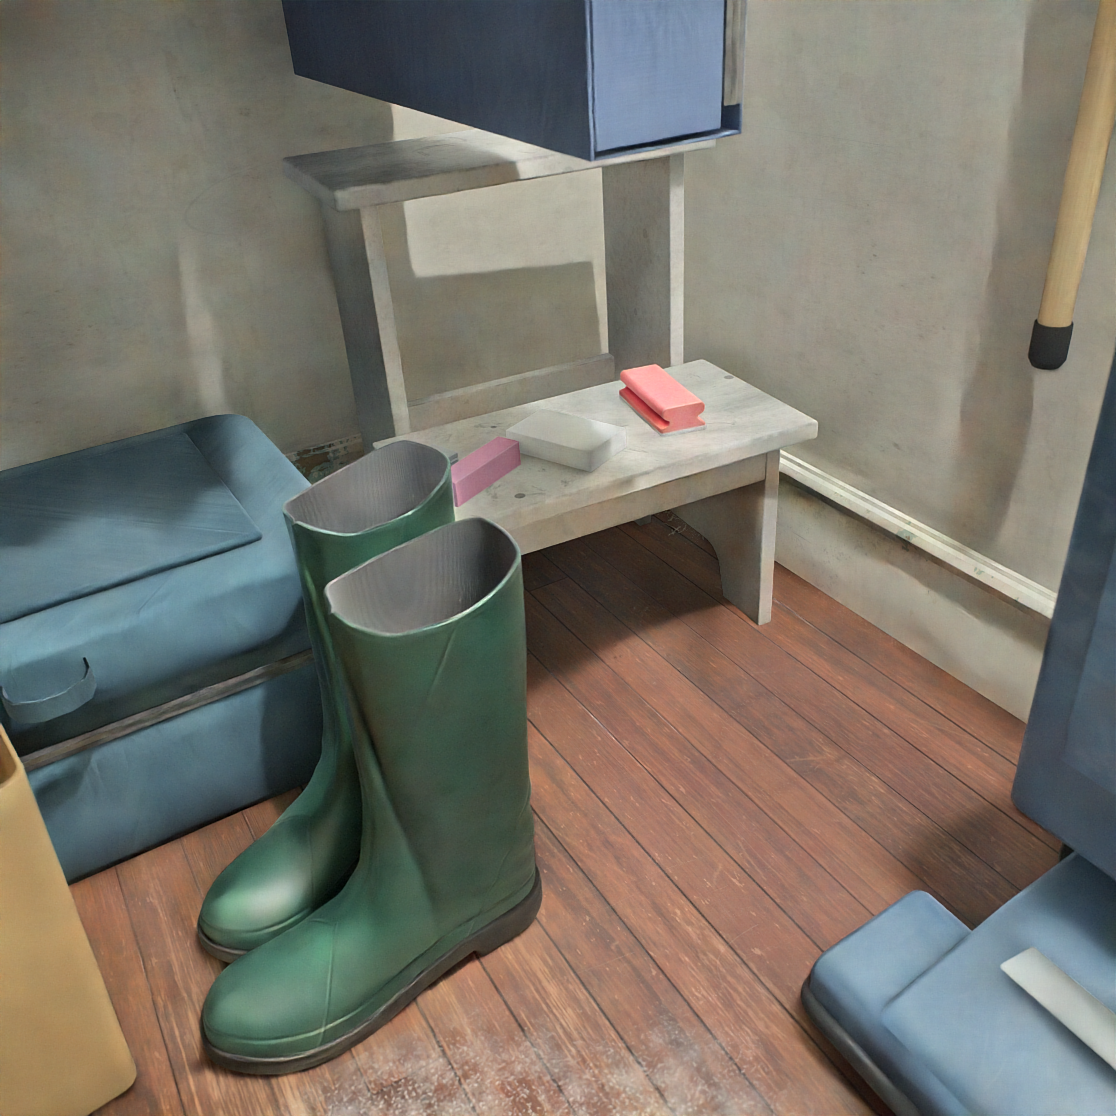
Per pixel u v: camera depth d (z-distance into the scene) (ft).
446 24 2.474
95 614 2.723
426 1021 2.533
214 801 3.087
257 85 3.616
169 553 2.905
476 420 3.549
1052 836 2.903
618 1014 2.516
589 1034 2.477
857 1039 2.283
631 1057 2.421
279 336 4.036
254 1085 2.421
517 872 2.625
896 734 3.289
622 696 3.529
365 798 2.400
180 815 3.045
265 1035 2.393
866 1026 2.240
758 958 2.625
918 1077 2.132
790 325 3.745
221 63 3.530
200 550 2.914
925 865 2.843
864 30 3.061
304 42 3.348
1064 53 2.566
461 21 2.406
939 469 3.343
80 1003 2.221
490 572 2.382
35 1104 2.261
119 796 2.912
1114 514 1.827
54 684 2.669
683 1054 2.420
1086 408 2.817
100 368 3.753
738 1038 2.445
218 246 3.778
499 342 4.547
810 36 3.246
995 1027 2.126
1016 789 2.249
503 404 4.117
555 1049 2.450
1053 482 2.983
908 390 3.352
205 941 2.685
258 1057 2.408
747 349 4.003
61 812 2.838
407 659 2.090
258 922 2.654
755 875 2.848
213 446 3.578
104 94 3.397
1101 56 2.364
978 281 2.989
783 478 3.987
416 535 2.504
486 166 3.143
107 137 3.453
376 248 3.169
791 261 3.636
